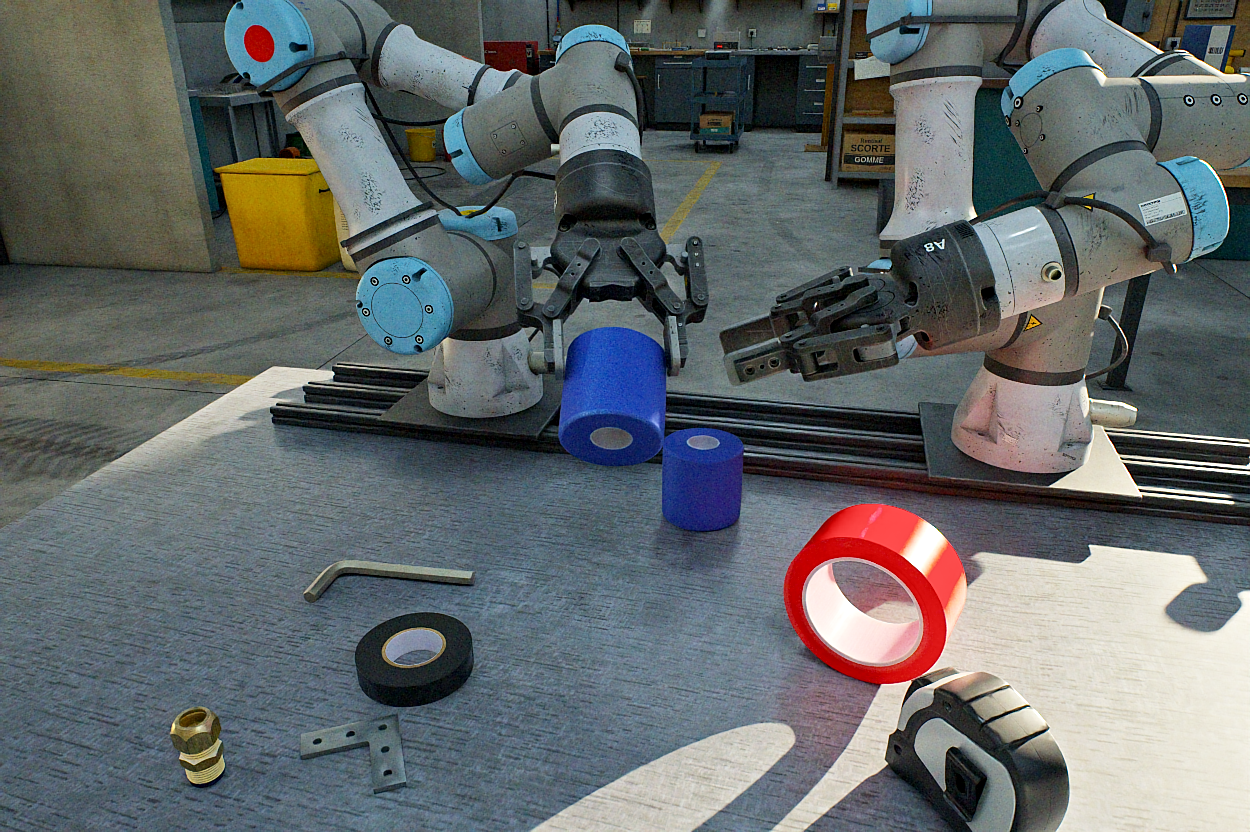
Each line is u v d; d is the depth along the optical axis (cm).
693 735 56.9
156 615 68.8
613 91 68.3
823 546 59.2
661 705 59.4
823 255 517.9
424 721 58.2
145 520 81.8
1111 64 66.5
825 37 865.9
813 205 654.5
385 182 79.7
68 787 53.4
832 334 54.9
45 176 486.8
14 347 381.2
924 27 71.7
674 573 73.5
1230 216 492.7
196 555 76.4
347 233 482.3
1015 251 54.4
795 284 462.4
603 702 59.7
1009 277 54.6
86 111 466.3
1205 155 60.1
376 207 79.5
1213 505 79.5
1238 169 304.2
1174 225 52.8
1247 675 61.7
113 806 52.1
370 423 97.9
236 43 74.8
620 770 54.3
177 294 453.2
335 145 77.9
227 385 340.0
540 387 100.1
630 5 1099.5
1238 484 84.9
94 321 413.5
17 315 422.7
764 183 741.8
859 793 52.6
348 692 60.8
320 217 487.6
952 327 55.7
